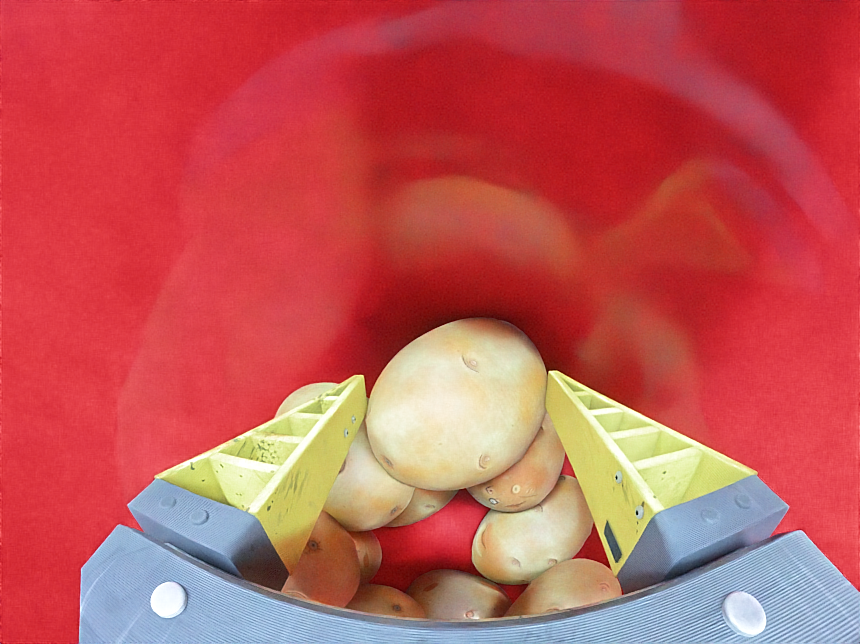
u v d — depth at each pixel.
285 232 0.096
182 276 0.086
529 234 0.097
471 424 0.101
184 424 0.116
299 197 0.085
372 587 0.131
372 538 0.188
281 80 0.052
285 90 0.055
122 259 0.065
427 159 0.078
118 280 0.067
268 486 0.057
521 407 0.110
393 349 0.197
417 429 0.101
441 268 0.125
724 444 0.076
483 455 0.103
